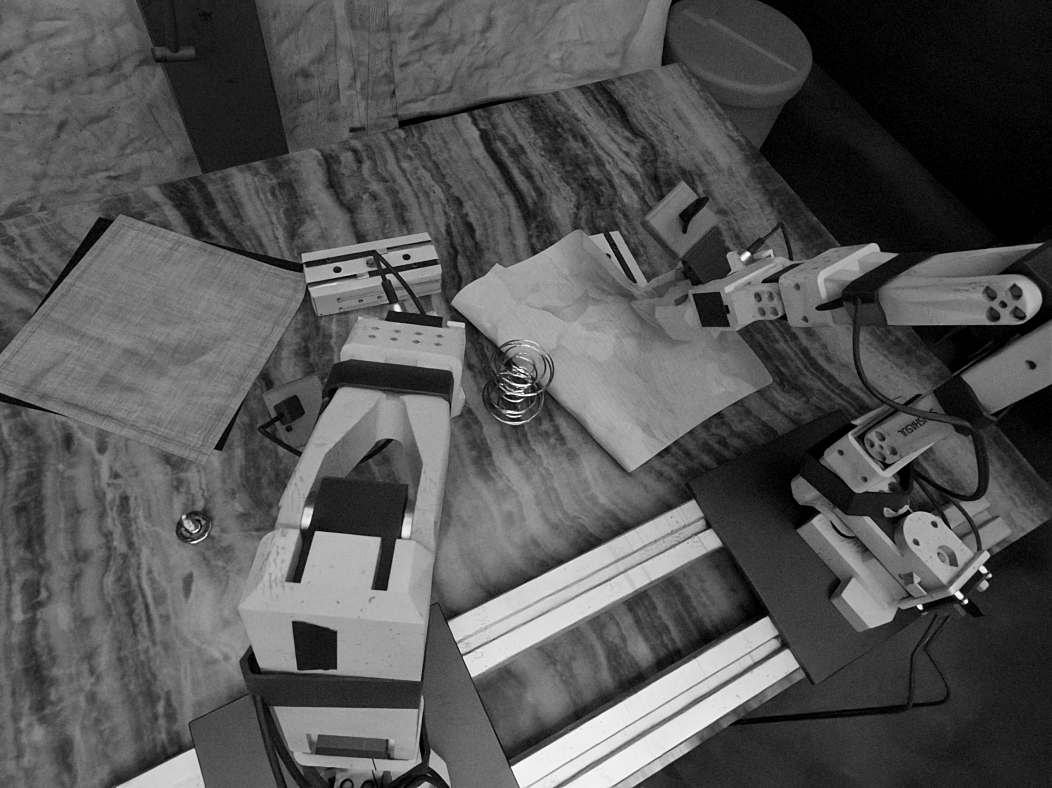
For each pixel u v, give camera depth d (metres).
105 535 0.470
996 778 1.209
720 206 0.705
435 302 0.600
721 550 0.524
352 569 0.189
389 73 1.211
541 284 0.587
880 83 2.022
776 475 0.509
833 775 1.177
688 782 1.142
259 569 0.188
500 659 0.427
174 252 0.586
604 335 0.568
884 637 0.460
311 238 0.616
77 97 1.017
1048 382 0.288
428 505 0.219
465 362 0.574
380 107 1.266
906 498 0.415
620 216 0.679
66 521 0.471
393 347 0.291
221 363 0.542
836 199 1.886
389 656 0.204
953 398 0.327
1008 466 0.596
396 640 0.195
